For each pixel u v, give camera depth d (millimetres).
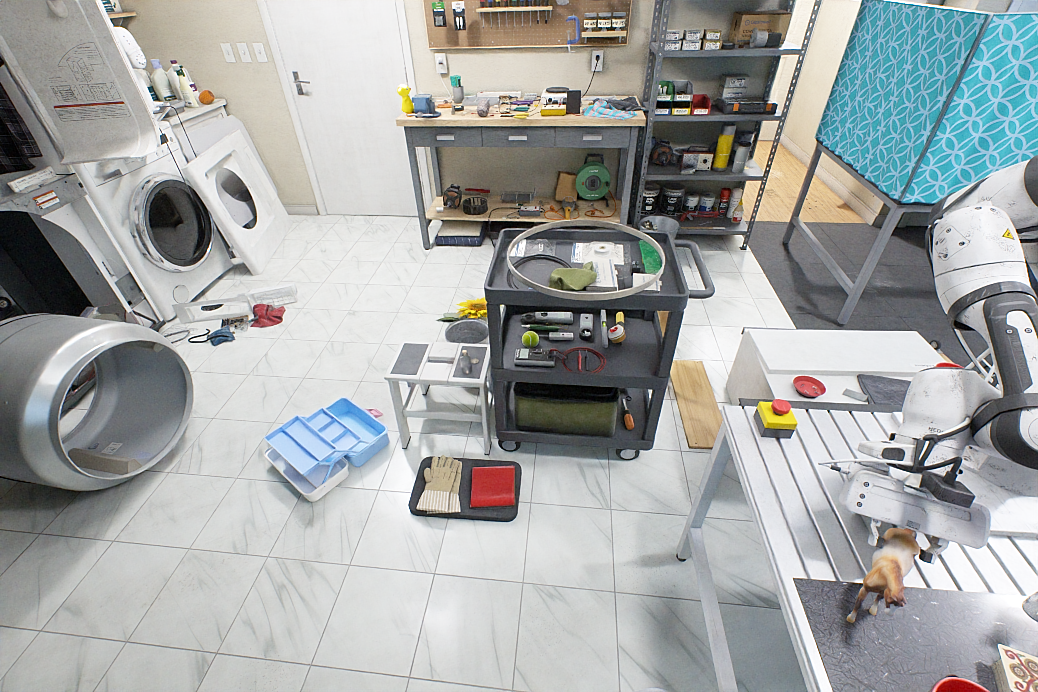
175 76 3311
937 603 833
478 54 3181
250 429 2170
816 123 4506
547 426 1904
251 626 1514
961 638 790
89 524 1815
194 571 1660
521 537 1722
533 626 1490
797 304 2818
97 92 2063
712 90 3158
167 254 2734
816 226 3617
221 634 1498
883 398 1694
